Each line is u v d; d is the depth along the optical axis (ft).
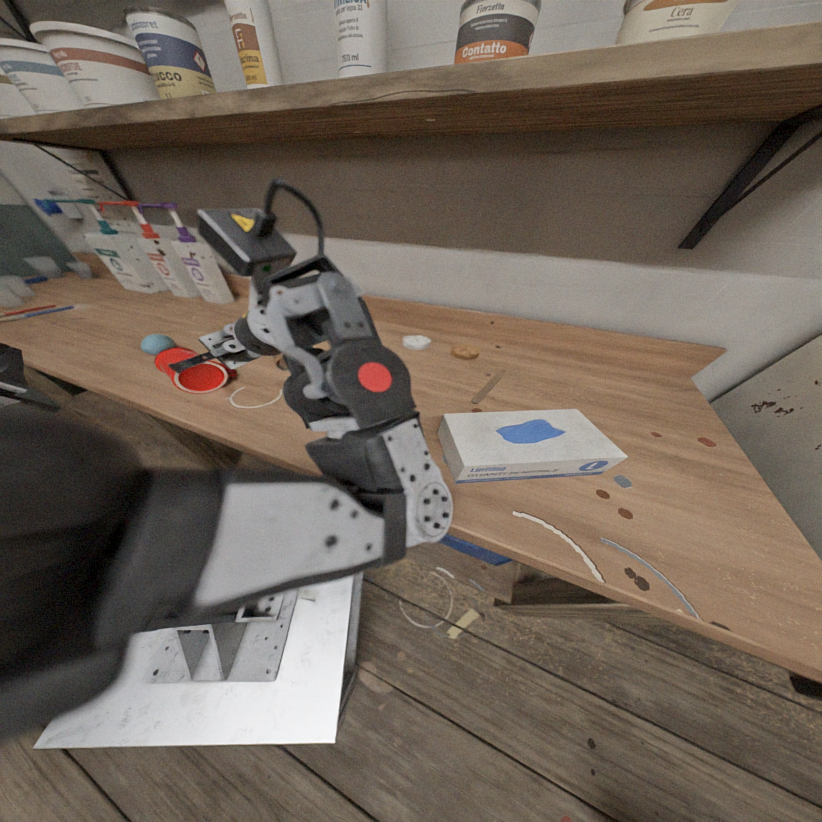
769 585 0.949
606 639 2.729
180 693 1.458
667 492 1.255
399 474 0.583
